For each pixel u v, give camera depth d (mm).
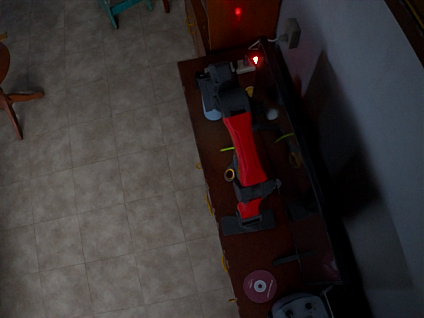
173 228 2028
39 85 2392
